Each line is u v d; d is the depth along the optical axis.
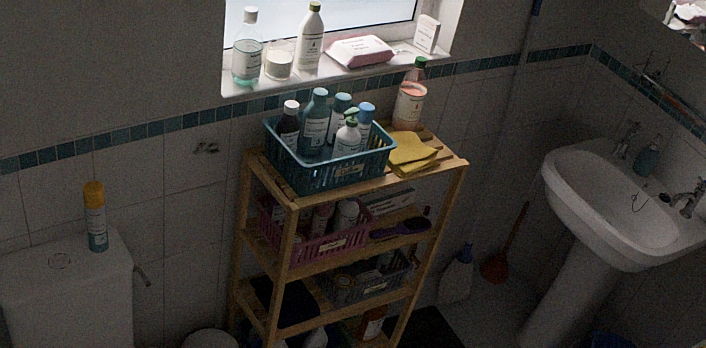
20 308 1.807
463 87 2.061
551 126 2.397
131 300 1.968
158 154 1.833
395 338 2.527
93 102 1.639
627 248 1.852
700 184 1.823
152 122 1.745
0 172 1.685
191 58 1.643
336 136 1.764
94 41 1.511
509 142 2.374
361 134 1.803
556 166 2.145
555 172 2.051
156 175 1.887
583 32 2.063
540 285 2.790
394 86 1.953
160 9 1.508
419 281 2.272
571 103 2.312
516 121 2.294
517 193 2.659
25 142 1.652
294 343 2.529
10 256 1.873
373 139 1.831
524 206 2.579
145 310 2.320
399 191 2.115
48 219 1.860
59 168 1.744
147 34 1.547
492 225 2.772
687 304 2.081
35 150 1.675
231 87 1.786
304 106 1.890
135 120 1.727
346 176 1.774
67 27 1.459
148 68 1.621
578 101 2.279
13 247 1.888
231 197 2.065
